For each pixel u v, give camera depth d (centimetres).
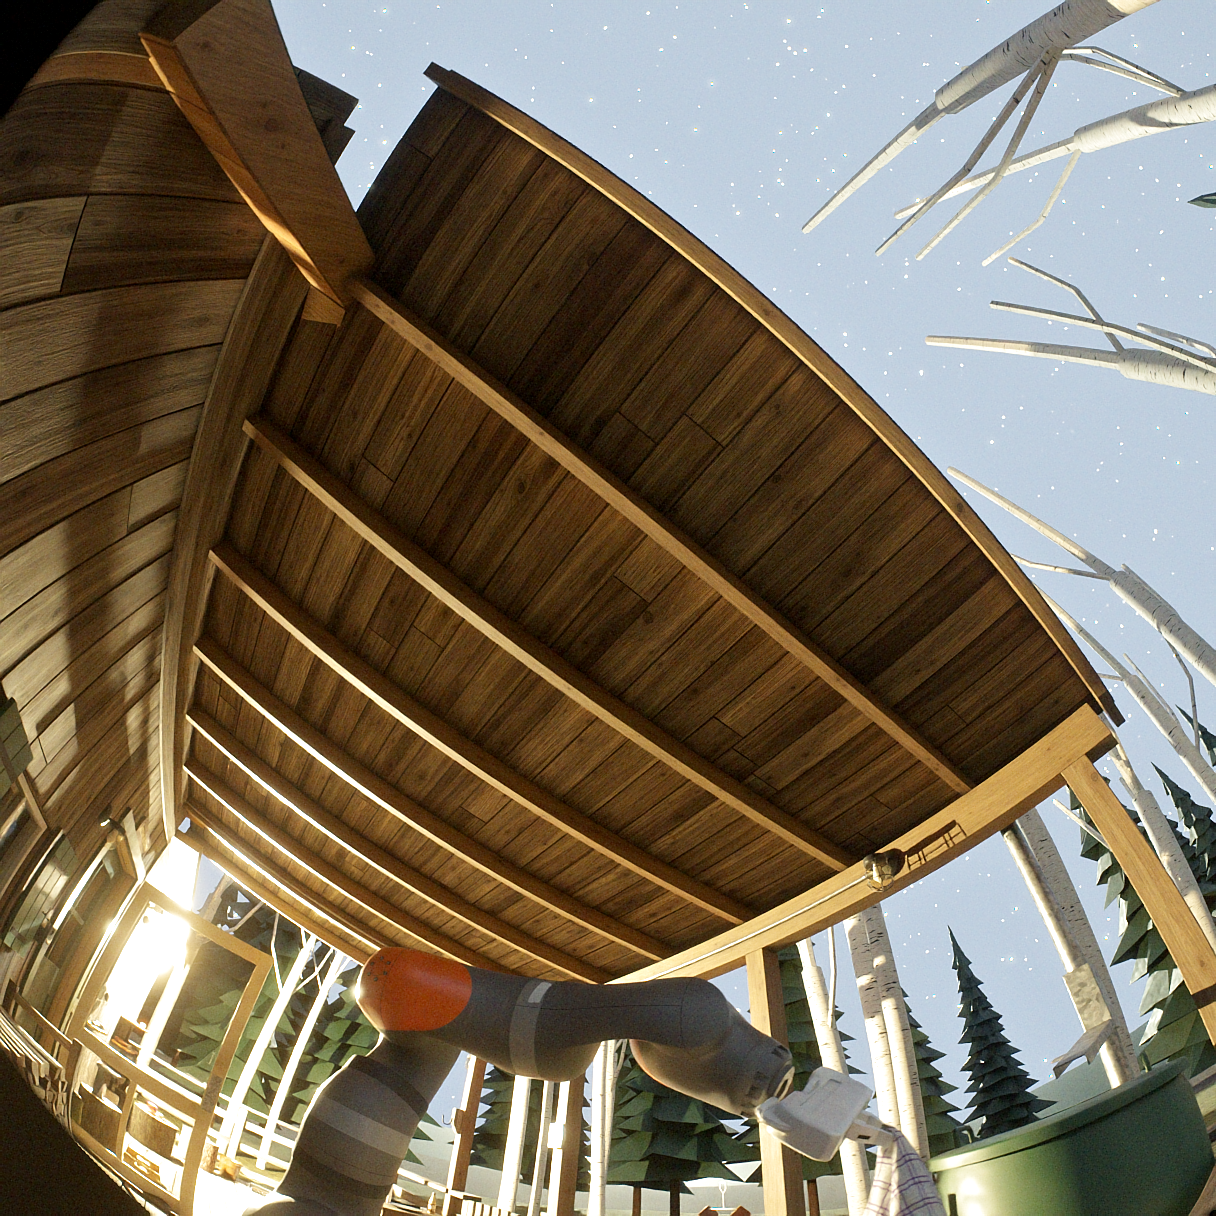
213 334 91.6
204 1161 161.9
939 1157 55.3
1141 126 157.3
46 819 90.9
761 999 168.8
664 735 169.5
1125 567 415.1
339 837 213.8
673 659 158.7
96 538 85.6
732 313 116.6
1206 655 255.6
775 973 179.8
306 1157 29.4
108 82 22.9
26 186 21.5
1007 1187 40.1
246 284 90.8
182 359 86.2
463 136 100.6
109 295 54.5
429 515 145.7
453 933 256.8
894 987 286.3
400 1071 45.3
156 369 79.5
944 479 119.5
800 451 129.3
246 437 134.2
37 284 36.2
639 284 115.3
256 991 195.3
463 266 115.4
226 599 168.8
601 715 159.4
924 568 139.1
